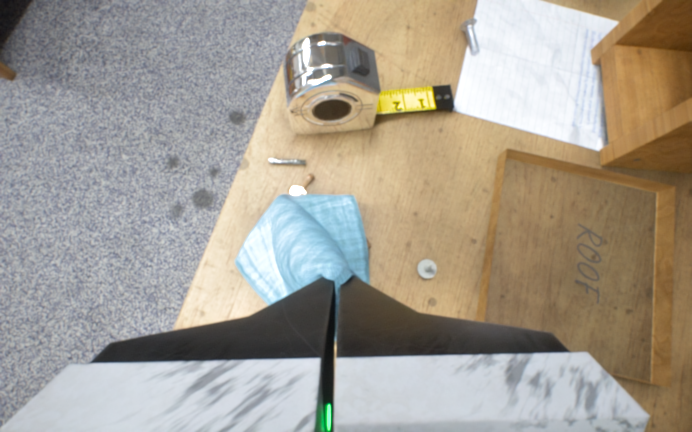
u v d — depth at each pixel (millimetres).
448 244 331
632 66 344
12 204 1211
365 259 307
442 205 338
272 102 352
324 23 374
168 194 1245
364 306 76
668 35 333
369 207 334
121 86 1322
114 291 1168
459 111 360
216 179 1265
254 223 326
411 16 382
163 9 1400
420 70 368
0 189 1220
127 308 1158
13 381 1097
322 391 52
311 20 374
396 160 346
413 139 351
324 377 55
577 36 386
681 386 314
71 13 1376
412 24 379
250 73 1359
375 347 56
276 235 216
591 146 359
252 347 57
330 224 305
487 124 359
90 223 1210
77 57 1338
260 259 304
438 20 382
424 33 378
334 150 345
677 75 344
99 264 1183
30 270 1169
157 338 60
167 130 1294
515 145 355
